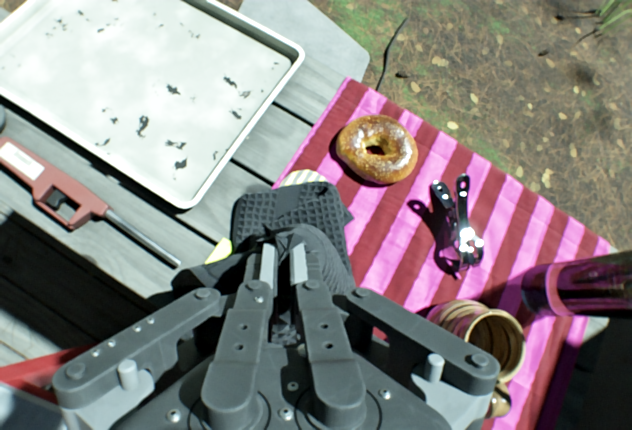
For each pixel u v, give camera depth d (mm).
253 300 131
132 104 468
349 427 82
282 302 182
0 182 417
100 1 501
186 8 519
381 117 488
